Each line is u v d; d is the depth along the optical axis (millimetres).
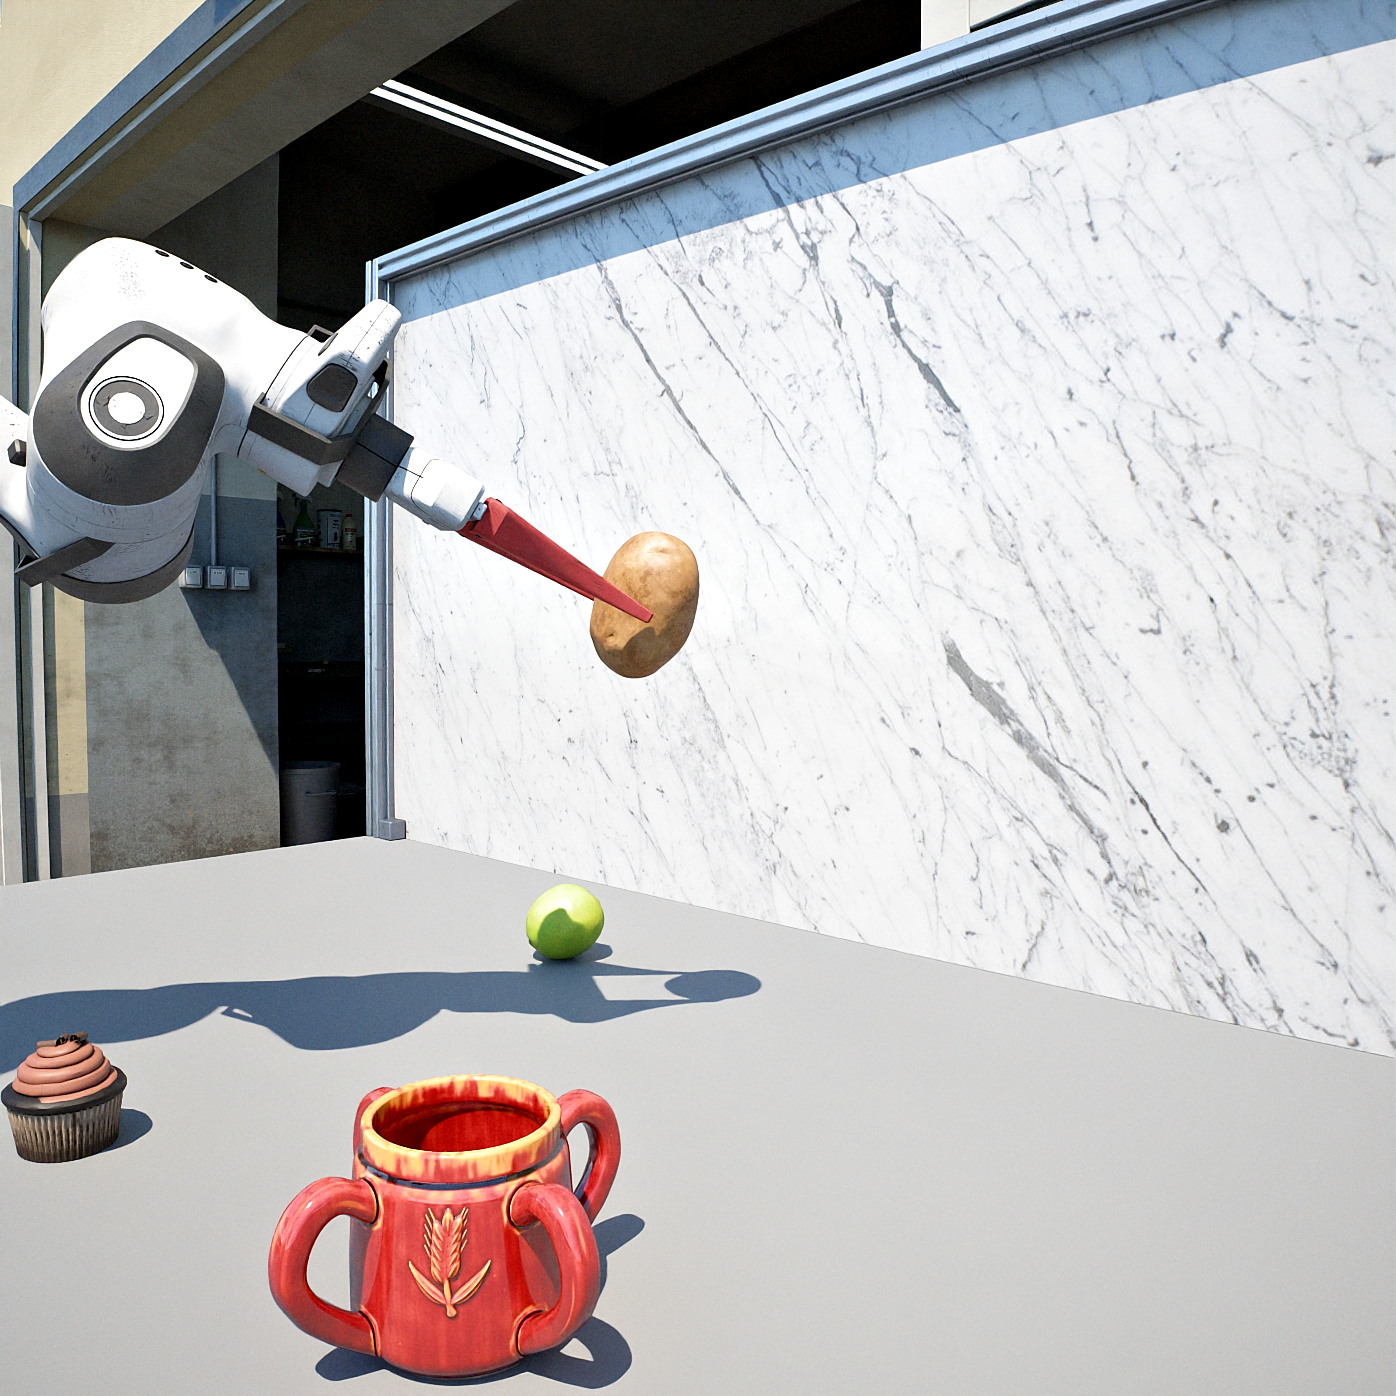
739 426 1159
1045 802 953
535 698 1393
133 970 954
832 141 1067
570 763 1354
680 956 1032
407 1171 427
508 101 4931
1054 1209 573
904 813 1047
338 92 2744
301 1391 423
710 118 4622
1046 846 954
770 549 1139
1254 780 839
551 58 4545
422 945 1054
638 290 1247
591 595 800
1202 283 847
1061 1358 450
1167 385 869
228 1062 756
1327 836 806
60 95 3205
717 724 1196
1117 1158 631
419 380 1531
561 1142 465
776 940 1090
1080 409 917
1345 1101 705
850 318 1063
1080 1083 740
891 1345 460
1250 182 819
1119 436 897
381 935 1086
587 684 1328
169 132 2953
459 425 1474
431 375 1512
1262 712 833
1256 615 833
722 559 1182
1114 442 900
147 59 2721
